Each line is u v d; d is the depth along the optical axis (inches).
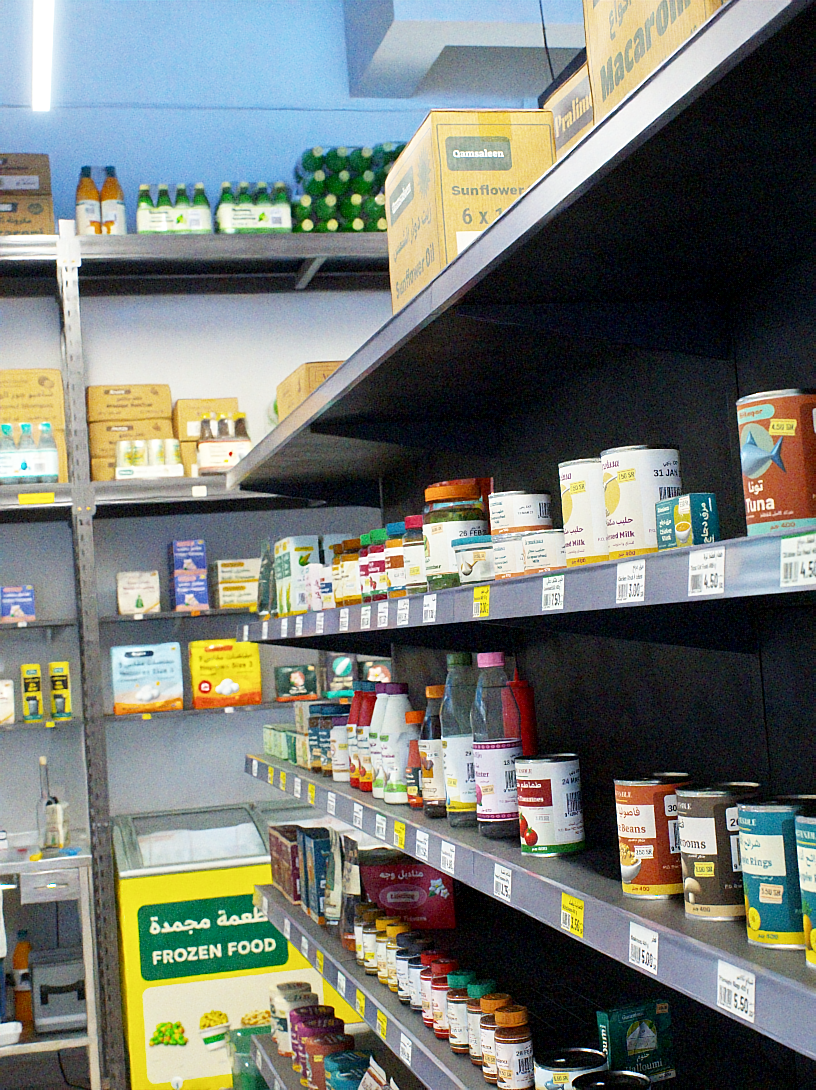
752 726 77.89
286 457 131.29
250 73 239.73
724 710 80.93
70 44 233.64
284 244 214.87
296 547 128.92
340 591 108.92
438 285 73.53
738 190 58.02
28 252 206.74
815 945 44.45
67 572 227.90
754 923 48.20
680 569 48.33
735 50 42.45
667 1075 76.99
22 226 218.96
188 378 234.08
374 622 90.62
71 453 229.28
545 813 69.85
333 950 114.83
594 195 57.30
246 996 200.69
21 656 225.54
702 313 77.66
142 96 235.58
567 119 109.54
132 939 197.91
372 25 225.91
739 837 52.55
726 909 52.42
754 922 48.20
